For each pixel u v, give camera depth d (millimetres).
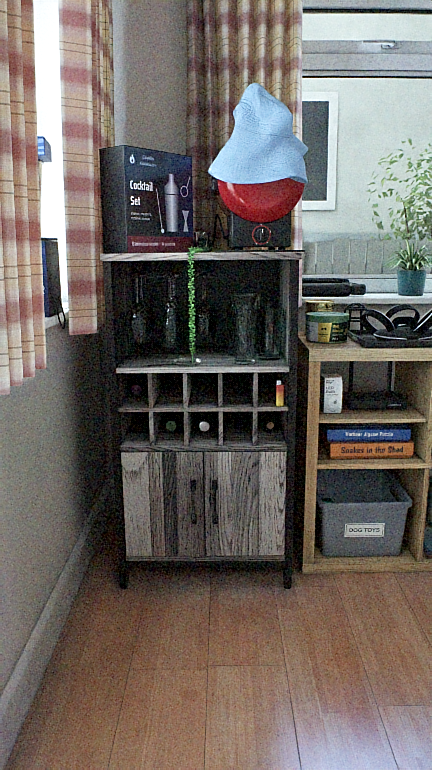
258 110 1561
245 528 1786
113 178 1589
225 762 1199
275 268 1980
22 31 1021
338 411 1887
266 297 2003
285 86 1998
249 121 1573
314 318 1853
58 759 1206
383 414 1866
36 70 1806
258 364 1708
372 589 1823
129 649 1556
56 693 1395
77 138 1537
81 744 1245
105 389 2302
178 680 1440
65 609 1673
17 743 1245
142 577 1906
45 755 1215
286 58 1970
